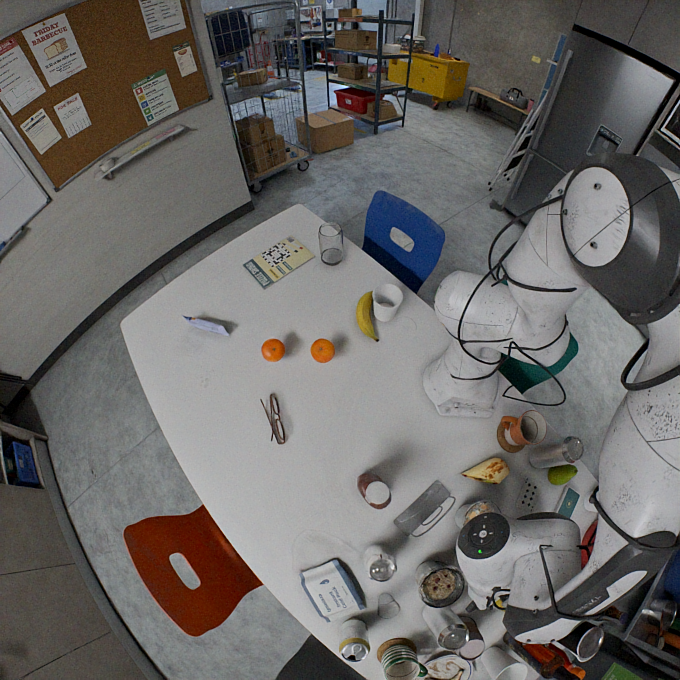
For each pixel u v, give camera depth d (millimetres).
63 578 716
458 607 490
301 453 678
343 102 2810
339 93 2699
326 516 611
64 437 1339
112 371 1559
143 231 1602
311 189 2271
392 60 3032
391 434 696
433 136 2824
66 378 1531
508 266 332
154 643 819
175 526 704
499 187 2357
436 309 464
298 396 741
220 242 2013
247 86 1659
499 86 2846
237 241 995
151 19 593
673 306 94
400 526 593
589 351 1578
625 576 106
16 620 337
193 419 712
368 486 469
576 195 132
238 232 2052
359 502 625
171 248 1877
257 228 1022
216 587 630
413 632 467
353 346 801
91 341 1663
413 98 3577
